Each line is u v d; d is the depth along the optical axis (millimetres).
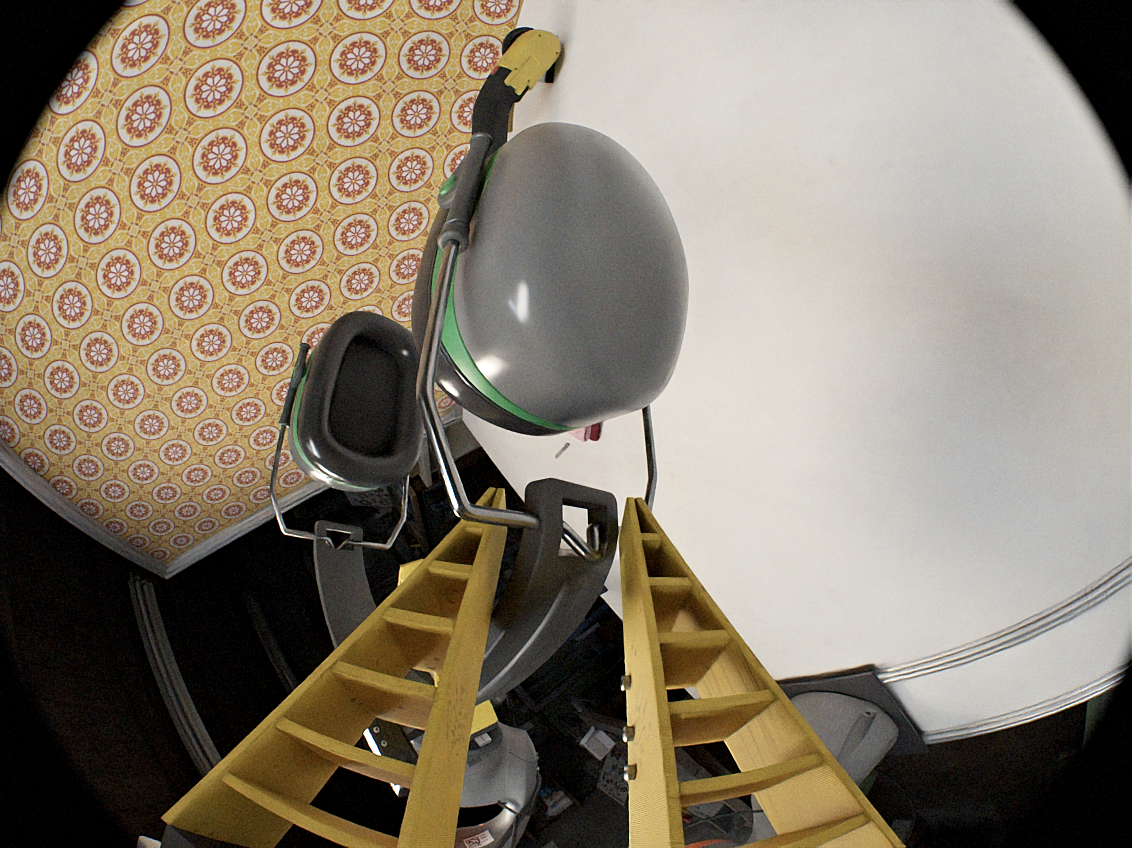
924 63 112
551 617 86
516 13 351
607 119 377
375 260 588
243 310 456
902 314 248
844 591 396
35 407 163
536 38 308
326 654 2955
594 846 1036
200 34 114
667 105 316
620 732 1051
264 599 3024
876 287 258
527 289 79
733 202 328
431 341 70
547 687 2953
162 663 809
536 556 79
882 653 362
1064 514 136
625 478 667
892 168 194
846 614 402
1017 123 75
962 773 602
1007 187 116
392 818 1935
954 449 242
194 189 265
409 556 3701
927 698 299
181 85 148
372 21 256
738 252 352
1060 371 127
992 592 217
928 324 230
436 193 566
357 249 545
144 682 686
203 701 1145
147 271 275
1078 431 118
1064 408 129
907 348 255
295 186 383
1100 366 85
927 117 143
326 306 582
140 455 414
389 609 59
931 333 231
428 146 481
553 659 3128
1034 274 126
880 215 225
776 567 479
